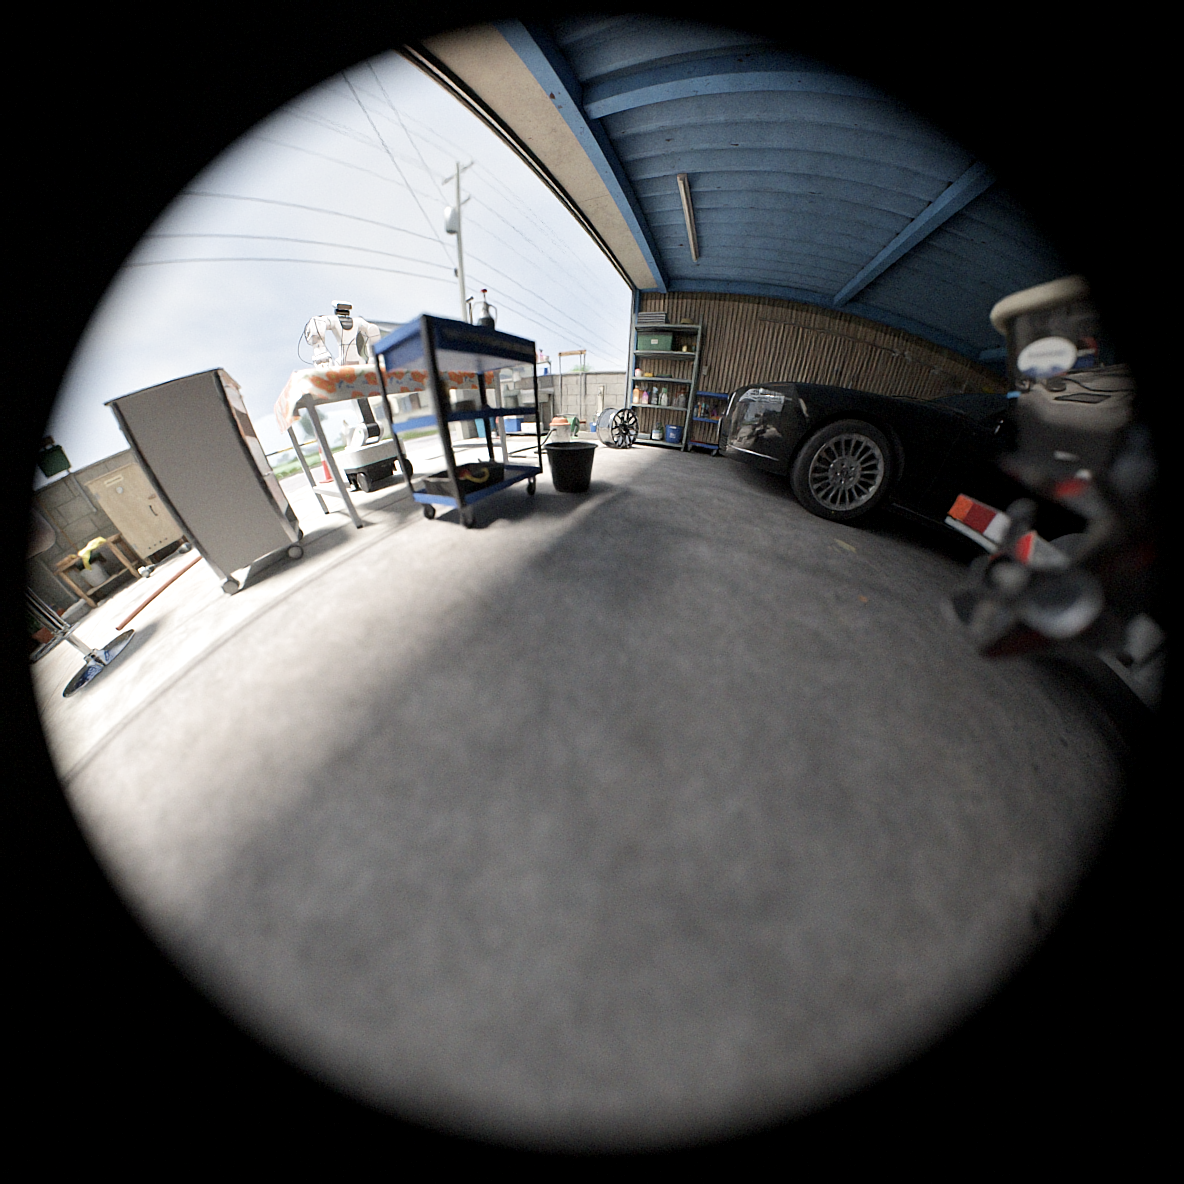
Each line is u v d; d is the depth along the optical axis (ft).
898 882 0.442
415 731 1.154
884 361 5.263
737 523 3.709
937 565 3.266
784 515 4.309
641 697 1.441
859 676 1.456
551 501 4.091
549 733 1.246
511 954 0.450
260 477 1.808
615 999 0.339
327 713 1.107
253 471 1.708
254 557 2.020
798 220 2.412
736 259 4.736
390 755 1.018
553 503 4.012
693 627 1.913
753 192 2.129
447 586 2.218
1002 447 1.717
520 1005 0.302
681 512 3.903
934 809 0.623
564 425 9.977
